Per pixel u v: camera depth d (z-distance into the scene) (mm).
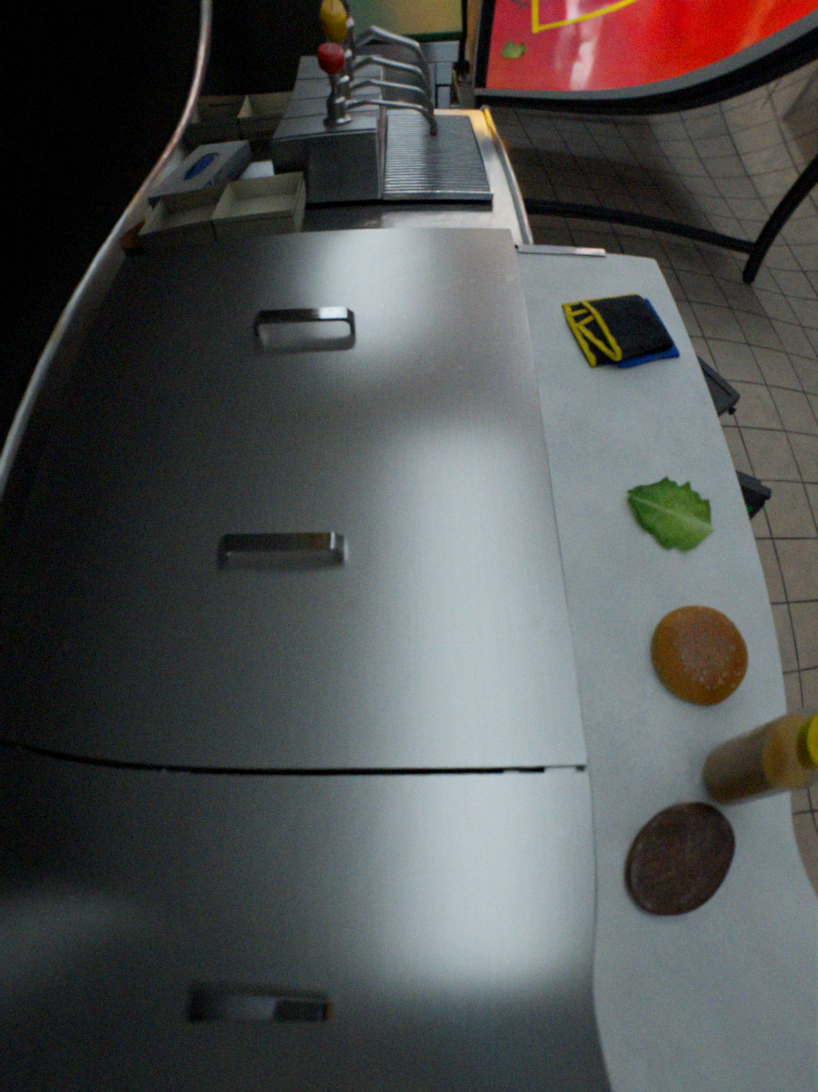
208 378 679
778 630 1497
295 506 600
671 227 1964
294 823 469
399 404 656
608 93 1495
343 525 589
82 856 447
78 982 405
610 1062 403
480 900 440
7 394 251
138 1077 384
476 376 672
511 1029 385
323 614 548
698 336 1976
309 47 1322
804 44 1514
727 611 577
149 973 404
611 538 615
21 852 445
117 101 394
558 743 493
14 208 331
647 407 691
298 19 1290
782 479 1709
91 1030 395
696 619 548
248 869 453
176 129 377
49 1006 402
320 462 624
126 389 676
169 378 681
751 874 457
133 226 1003
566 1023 386
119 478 620
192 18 447
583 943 417
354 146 860
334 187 943
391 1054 380
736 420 1809
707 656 529
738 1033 414
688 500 628
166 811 472
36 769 482
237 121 1086
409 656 529
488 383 667
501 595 553
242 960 414
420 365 681
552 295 778
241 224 845
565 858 453
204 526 592
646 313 723
